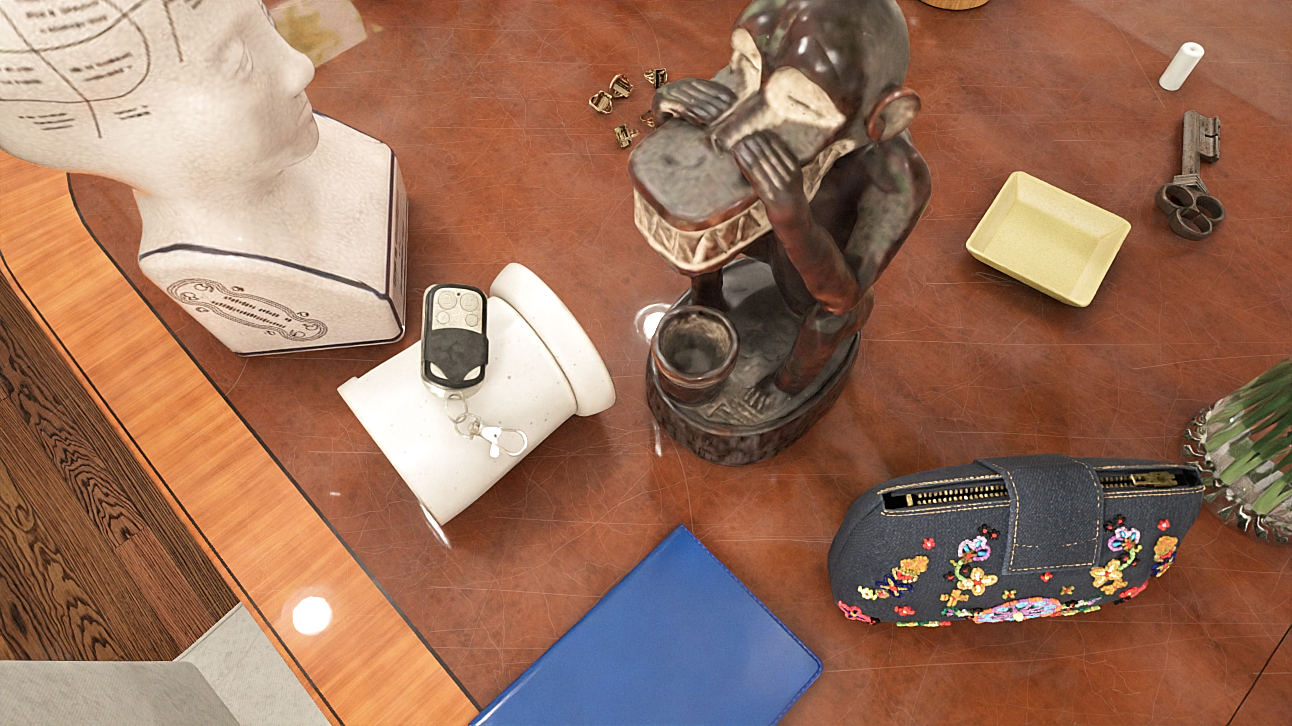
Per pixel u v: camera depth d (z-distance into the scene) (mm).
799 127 324
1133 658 458
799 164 323
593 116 657
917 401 535
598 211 611
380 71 682
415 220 607
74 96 361
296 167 502
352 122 655
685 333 490
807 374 466
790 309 529
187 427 527
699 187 320
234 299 490
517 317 457
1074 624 467
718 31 705
